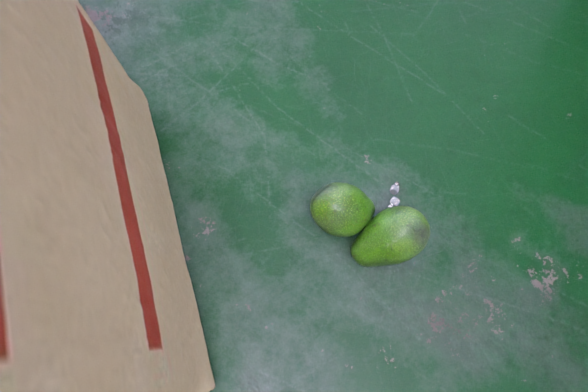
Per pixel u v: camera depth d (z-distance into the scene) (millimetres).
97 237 290
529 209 619
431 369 563
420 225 542
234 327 577
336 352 569
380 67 680
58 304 221
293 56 686
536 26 699
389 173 634
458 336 574
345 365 564
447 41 692
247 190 628
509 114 658
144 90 671
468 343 571
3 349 171
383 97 667
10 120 221
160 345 359
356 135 650
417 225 541
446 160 639
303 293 589
